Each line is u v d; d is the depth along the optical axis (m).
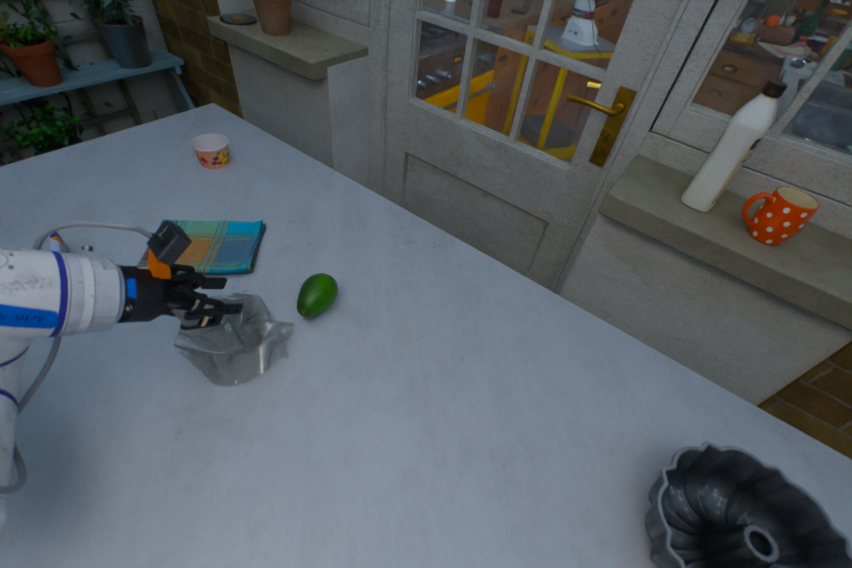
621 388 0.772
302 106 1.438
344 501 0.586
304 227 0.989
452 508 0.596
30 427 0.604
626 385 0.778
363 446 0.644
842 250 0.835
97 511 0.542
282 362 0.730
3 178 0.989
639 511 0.621
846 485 0.686
